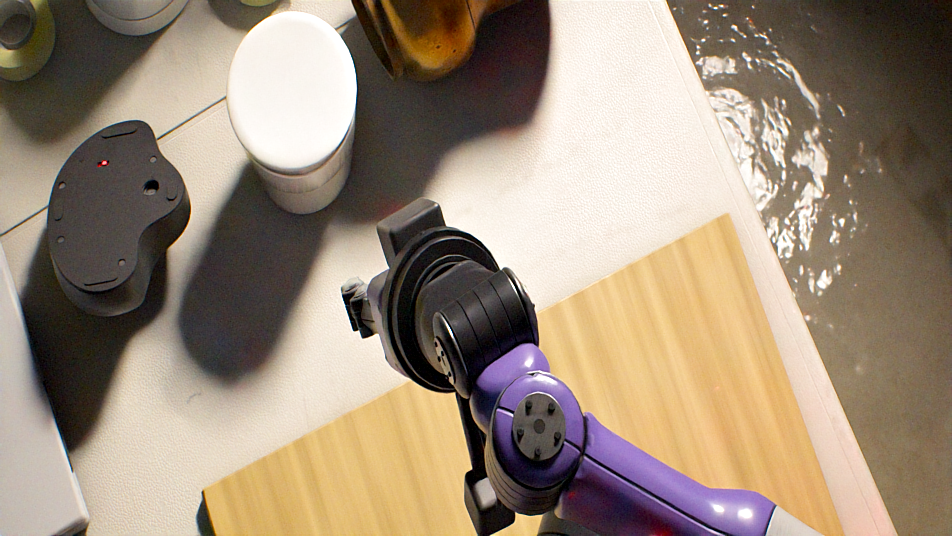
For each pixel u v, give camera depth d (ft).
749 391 5.507
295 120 5.369
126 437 5.511
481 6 5.515
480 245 4.326
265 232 5.627
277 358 5.557
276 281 5.600
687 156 5.677
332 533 5.424
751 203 5.663
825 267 8.191
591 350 5.527
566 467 3.959
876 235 8.218
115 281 5.353
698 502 4.026
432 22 5.420
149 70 5.718
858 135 8.302
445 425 5.484
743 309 5.552
